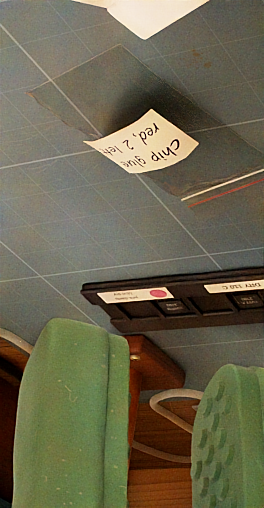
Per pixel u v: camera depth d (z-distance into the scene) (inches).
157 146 18.05
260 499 5.64
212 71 17.32
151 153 18.22
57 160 20.23
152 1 11.80
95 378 5.77
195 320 24.69
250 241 21.81
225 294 23.41
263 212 20.79
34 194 21.40
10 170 20.75
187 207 21.03
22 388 6.19
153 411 31.13
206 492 6.13
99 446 5.51
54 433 5.52
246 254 22.28
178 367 27.57
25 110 18.97
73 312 25.82
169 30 16.60
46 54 17.53
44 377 5.78
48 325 6.07
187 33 16.60
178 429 32.15
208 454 6.19
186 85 17.74
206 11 16.09
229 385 6.25
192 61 17.17
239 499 5.67
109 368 5.89
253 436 5.91
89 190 20.99
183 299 23.87
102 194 21.05
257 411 6.04
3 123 19.41
